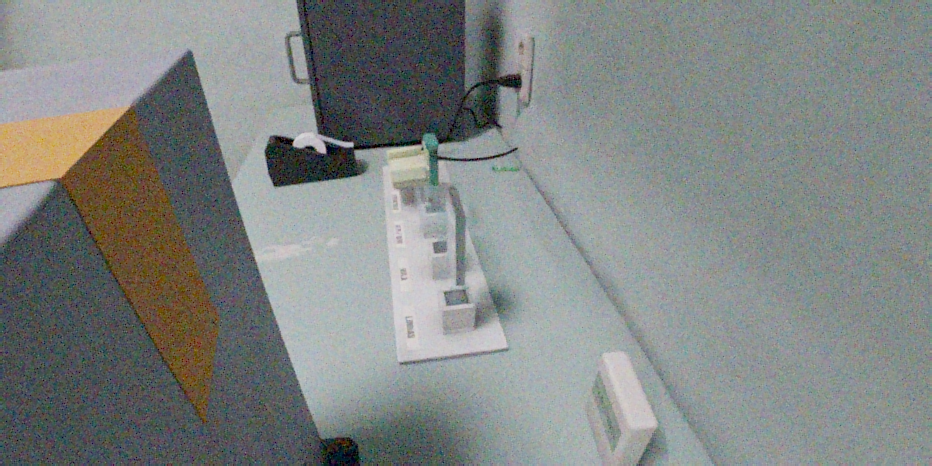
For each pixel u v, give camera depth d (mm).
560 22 624
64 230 78
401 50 814
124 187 105
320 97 838
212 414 137
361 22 773
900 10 201
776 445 309
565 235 657
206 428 129
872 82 220
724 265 354
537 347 480
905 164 208
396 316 510
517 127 896
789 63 270
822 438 270
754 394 329
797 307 284
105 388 82
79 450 70
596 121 556
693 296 399
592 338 489
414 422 405
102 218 92
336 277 580
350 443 384
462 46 828
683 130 388
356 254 622
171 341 117
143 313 104
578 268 593
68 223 80
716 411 376
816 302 269
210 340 150
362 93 848
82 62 174
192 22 1411
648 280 474
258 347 221
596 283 567
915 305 209
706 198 368
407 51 817
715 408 377
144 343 102
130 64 165
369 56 810
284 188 786
